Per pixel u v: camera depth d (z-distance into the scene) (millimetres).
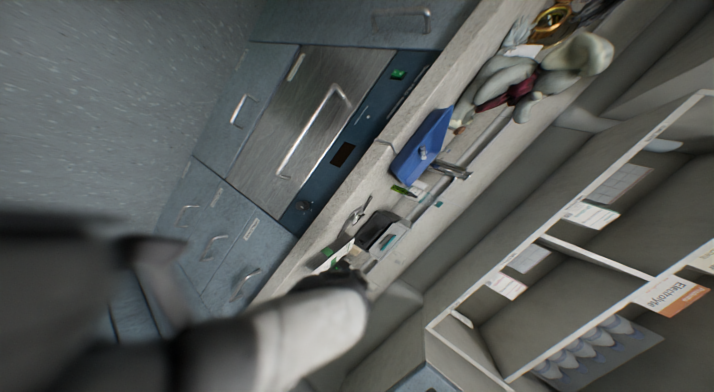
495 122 704
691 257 356
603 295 422
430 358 491
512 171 666
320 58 384
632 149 395
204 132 582
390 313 811
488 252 567
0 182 431
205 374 61
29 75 372
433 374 454
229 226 472
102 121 480
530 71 315
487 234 676
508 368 472
